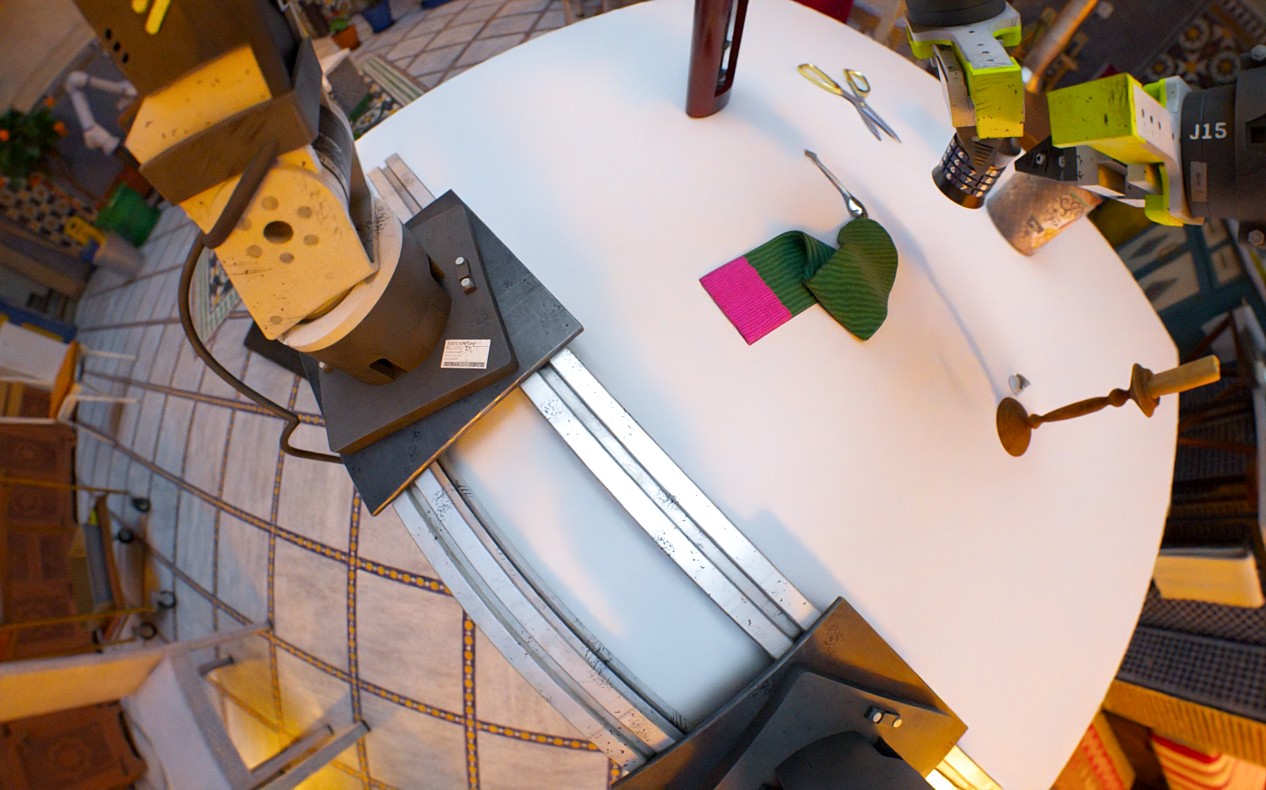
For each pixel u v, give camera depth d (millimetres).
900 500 230
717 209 306
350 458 200
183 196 57
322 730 666
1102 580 182
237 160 61
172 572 816
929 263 291
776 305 272
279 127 62
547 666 174
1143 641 429
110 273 1536
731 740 148
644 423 252
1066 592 186
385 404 195
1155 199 56
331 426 191
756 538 227
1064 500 215
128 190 1249
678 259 290
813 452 243
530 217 307
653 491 207
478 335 207
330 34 2440
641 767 146
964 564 210
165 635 707
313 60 77
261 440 1019
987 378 255
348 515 948
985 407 248
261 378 1096
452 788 670
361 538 927
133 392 1101
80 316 1421
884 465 238
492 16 1972
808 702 142
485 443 249
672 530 193
